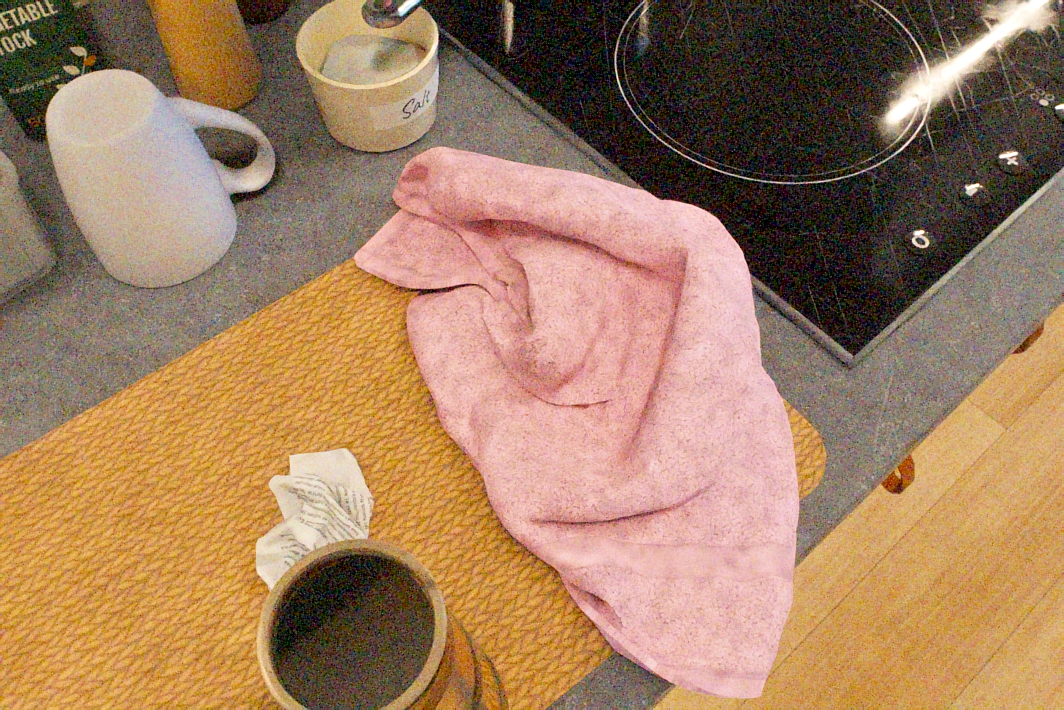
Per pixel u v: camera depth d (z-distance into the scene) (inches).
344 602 11.23
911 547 55.22
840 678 51.33
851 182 22.50
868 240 21.58
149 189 19.04
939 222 21.85
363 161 23.23
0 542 17.96
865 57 24.78
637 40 25.16
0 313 20.89
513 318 19.07
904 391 19.76
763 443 18.05
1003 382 61.04
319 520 17.64
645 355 18.66
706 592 17.08
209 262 21.31
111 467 18.77
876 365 20.10
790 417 19.30
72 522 18.16
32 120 23.02
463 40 25.19
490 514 18.21
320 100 22.28
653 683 16.68
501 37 25.25
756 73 24.48
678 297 18.04
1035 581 54.12
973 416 59.74
